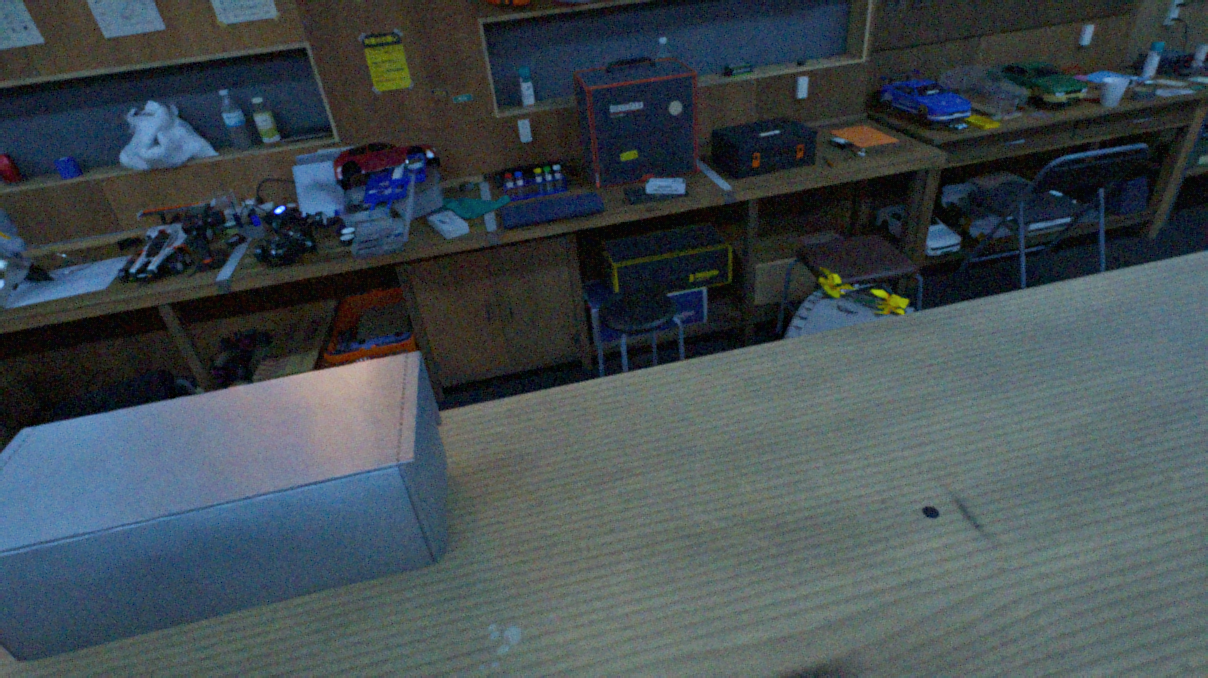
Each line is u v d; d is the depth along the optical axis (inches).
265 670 10.47
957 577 10.67
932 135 110.04
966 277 126.60
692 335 114.06
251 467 10.64
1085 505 11.62
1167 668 9.16
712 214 126.55
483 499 13.16
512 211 95.80
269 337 112.21
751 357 16.36
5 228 92.11
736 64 115.93
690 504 12.52
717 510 12.33
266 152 103.51
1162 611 9.85
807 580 10.89
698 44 114.90
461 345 105.08
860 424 13.93
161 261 91.94
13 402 106.55
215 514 10.17
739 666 9.77
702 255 107.68
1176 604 9.92
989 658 9.51
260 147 105.03
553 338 108.17
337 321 108.80
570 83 113.64
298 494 10.32
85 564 10.13
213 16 92.95
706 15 112.67
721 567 11.26
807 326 82.99
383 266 117.62
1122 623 9.76
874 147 107.80
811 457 13.26
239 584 11.02
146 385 90.09
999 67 124.72
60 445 11.65
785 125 104.71
